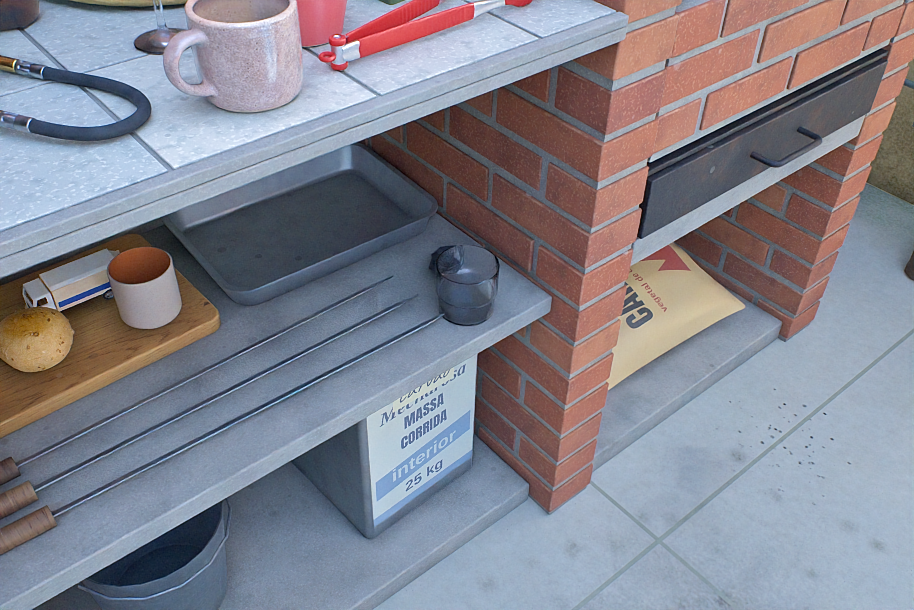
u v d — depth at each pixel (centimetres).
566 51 90.2
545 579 144.3
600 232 115.0
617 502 156.3
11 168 68.7
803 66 127.9
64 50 84.4
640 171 113.7
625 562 147.1
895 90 155.1
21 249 62.7
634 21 96.8
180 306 116.5
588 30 90.9
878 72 145.3
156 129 73.7
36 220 63.6
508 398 147.4
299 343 116.9
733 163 128.5
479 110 121.5
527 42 88.3
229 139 72.8
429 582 143.4
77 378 108.1
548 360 134.1
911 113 220.2
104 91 78.5
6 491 94.9
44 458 101.4
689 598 142.4
